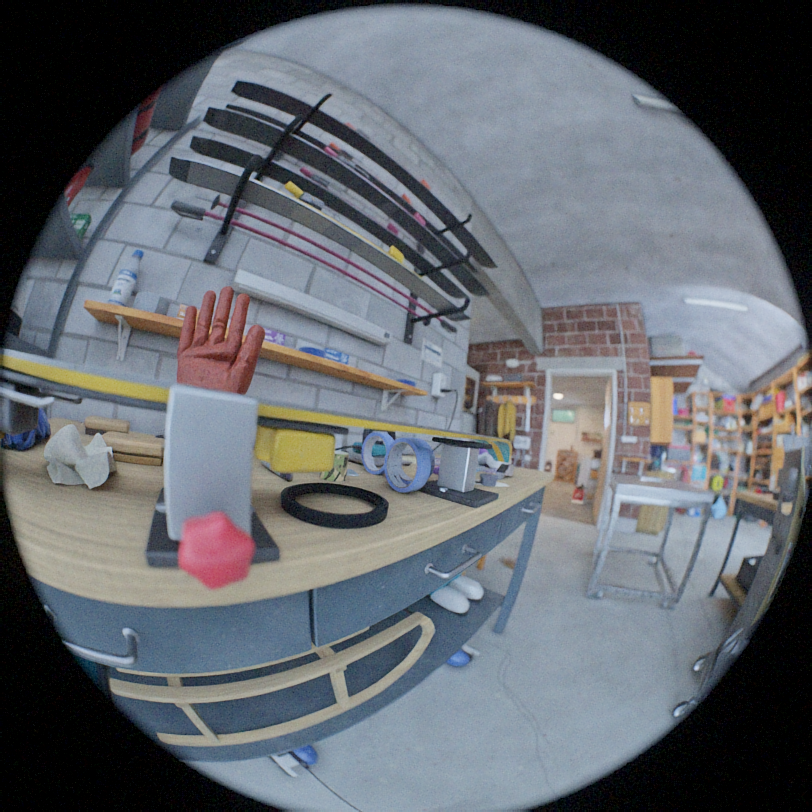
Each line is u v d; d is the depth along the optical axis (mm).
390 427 263
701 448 2431
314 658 490
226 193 339
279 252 641
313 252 732
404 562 291
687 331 2067
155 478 199
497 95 534
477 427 3774
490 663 676
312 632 197
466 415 3592
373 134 801
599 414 5815
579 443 6147
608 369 2503
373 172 859
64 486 61
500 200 1554
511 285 2190
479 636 870
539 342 3033
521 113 630
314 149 415
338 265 814
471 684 564
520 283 2439
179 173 206
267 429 213
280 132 320
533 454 3118
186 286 449
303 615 183
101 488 109
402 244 903
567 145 751
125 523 95
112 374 80
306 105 325
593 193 1078
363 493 341
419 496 405
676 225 792
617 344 2416
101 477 109
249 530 138
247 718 179
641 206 899
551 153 889
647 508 1968
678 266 1204
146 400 105
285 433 186
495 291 1984
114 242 215
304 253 651
